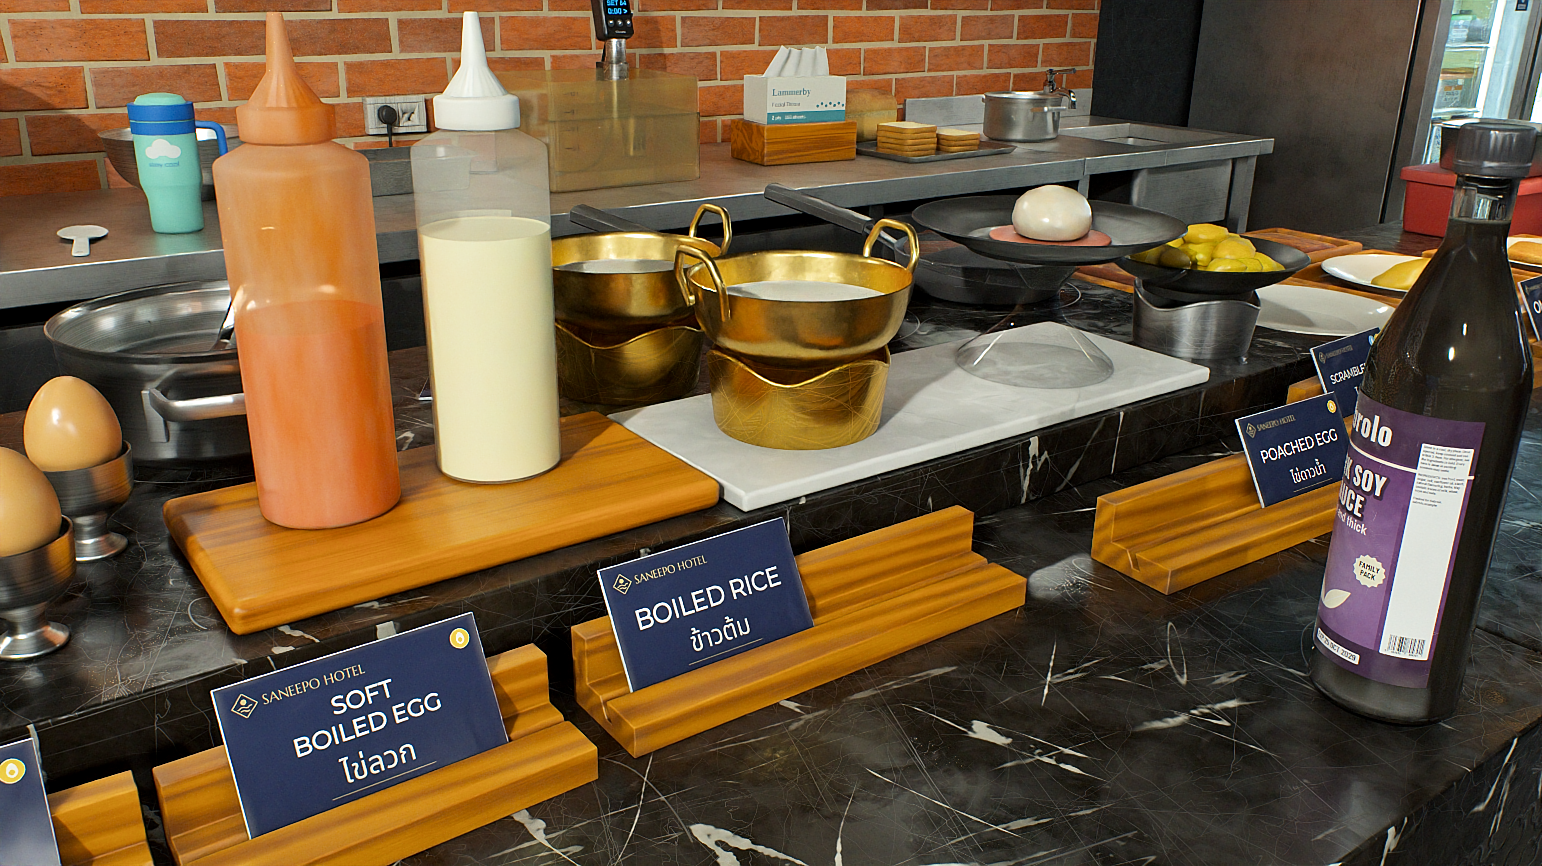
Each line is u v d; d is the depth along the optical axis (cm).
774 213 236.9
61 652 55.3
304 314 59.4
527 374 68.0
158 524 68.0
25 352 171.0
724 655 62.3
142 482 73.4
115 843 47.7
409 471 71.1
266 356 60.1
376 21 244.5
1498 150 52.5
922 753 57.6
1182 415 93.4
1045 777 56.1
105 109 221.2
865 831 52.3
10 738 49.8
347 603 59.1
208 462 74.2
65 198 215.3
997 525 81.7
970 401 86.3
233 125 225.3
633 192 231.1
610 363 86.4
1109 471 89.8
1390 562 57.6
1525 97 381.8
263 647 56.0
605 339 97.1
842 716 60.4
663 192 231.7
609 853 50.7
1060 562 76.7
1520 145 52.4
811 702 61.5
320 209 58.2
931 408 84.8
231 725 49.3
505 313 66.1
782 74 268.0
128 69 221.3
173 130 183.1
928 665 65.0
